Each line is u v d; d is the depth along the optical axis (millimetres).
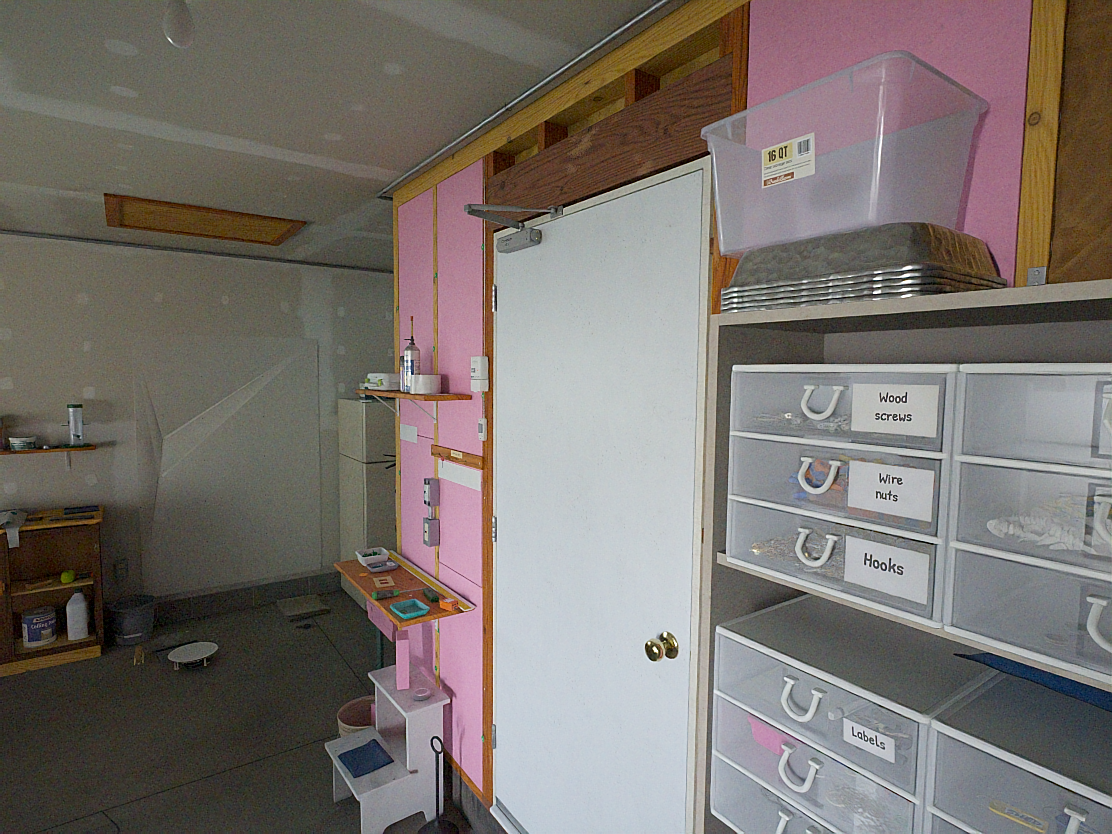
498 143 2069
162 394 4249
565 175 1770
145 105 1943
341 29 1499
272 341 4629
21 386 3824
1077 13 833
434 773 2467
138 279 4132
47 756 2854
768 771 879
